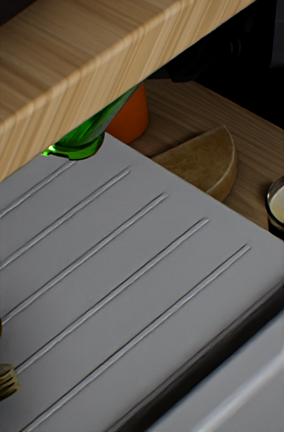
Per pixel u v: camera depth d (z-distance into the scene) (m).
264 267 0.790
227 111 1.180
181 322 0.768
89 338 0.771
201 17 0.441
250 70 1.622
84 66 0.413
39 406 0.739
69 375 0.752
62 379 0.751
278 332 0.706
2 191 0.881
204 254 0.806
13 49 0.426
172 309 0.775
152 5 0.432
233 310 0.769
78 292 0.800
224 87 1.605
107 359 0.757
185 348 0.753
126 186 0.864
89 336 0.772
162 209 0.842
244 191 1.098
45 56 0.420
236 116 1.173
